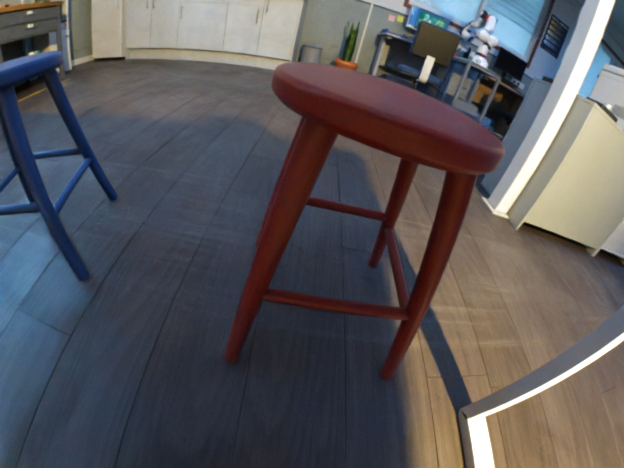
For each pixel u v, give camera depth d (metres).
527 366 0.533
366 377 0.469
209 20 2.284
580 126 0.725
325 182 0.978
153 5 2.053
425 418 0.417
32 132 0.860
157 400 0.348
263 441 0.346
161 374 0.383
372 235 0.803
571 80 0.687
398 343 0.405
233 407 0.377
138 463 0.261
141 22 2.198
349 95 0.198
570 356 0.241
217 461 0.304
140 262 0.541
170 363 0.403
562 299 0.782
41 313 0.367
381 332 0.554
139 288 0.493
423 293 0.338
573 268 0.995
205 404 0.368
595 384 0.492
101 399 0.311
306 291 0.597
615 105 0.760
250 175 0.906
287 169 0.258
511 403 0.334
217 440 0.329
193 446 0.311
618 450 0.306
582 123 0.713
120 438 0.279
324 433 0.375
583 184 0.886
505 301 0.708
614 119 0.707
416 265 0.744
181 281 0.536
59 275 0.444
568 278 0.910
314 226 0.774
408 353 0.524
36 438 0.209
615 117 0.699
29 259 0.437
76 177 0.467
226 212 0.736
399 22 2.653
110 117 1.089
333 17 2.684
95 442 0.256
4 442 0.169
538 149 0.923
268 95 1.777
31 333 0.330
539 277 0.853
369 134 0.189
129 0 1.980
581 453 0.329
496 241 0.966
